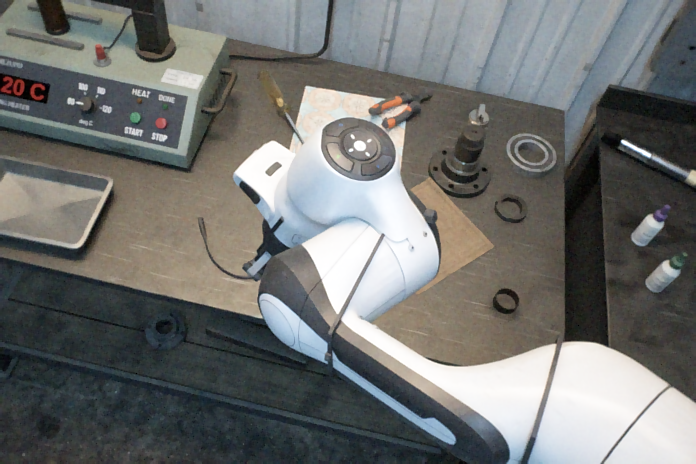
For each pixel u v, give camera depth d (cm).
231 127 134.7
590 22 133.5
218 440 180.3
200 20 152.7
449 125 140.9
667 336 110.3
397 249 55.8
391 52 150.6
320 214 58.8
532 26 136.7
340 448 182.1
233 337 172.2
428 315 112.9
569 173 170.6
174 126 122.0
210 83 127.1
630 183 130.3
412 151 135.4
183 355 172.1
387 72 149.3
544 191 132.3
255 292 112.5
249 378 170.0
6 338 170.3
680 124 142.1
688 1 125.3
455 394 45.6
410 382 46.6
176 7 153.5
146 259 114.3
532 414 43.6
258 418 184.9
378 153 54.7
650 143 137.7
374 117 139.6
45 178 121.6
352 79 146.8
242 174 67.0
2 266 205.8
